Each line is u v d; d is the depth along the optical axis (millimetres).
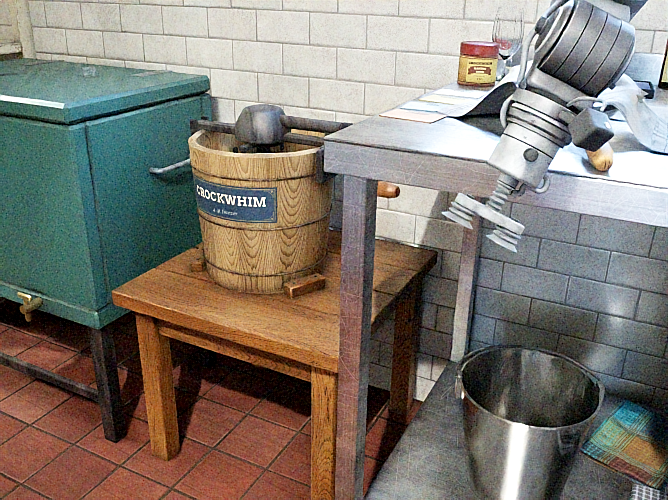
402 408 1716
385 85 1515
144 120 1436
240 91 1702
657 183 637
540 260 1488
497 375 1263
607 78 551
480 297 1590
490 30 1364
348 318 907
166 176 1539
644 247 1372
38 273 1463
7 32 2023
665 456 1275
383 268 1489
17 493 1435
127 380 1847
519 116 571
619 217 663
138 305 1334
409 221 1608
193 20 1692
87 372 1881
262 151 1510
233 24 1642
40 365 1906
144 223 1502
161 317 1315
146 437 1622
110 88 1410
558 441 1050
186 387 1822
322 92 1594
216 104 1752
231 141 1473
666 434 1338
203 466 1532
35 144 1317
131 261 1488
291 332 1216
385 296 1360
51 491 1445
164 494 1448
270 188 1248
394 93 1510
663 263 1365
